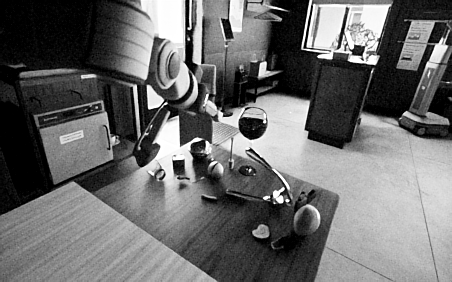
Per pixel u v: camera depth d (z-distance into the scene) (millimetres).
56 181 1584
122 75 159
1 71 1453
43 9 147
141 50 164
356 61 2496
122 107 2413
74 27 149
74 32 150
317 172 2331
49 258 465
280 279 469
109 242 507
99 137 1765
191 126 2314
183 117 2275
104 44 151
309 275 481
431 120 3351
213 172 738
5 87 1607
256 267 490
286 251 530
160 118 280
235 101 4000
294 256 520
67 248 487
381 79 4245
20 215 558
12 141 1678
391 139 3227
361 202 1953
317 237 573
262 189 731
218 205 653
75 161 1658
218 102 3914
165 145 2626
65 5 148
